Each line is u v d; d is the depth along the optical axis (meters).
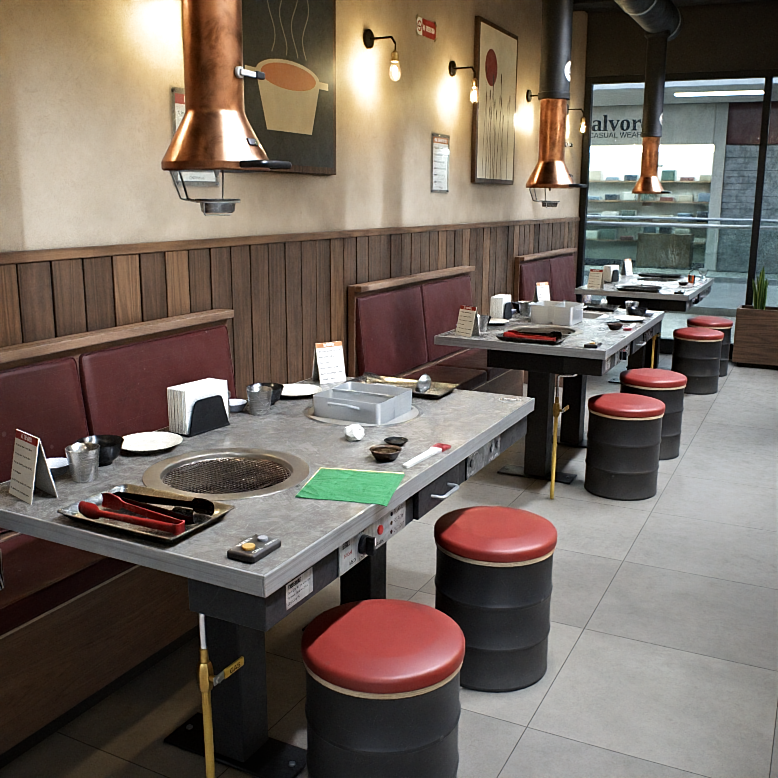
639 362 6.387
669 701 2.352
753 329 7.044
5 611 1.931
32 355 2.393
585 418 5.431
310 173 3.707
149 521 1.607
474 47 5.230
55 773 2.029
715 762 2.089
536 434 4.212
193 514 1.695
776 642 2.668
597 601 2.949
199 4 1.688
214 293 3.218
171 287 2.998
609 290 6.025
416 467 2.020
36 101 2.416
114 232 2.747
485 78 5.376
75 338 2.535
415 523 3.655
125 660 2.363
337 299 4.046
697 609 2.890
